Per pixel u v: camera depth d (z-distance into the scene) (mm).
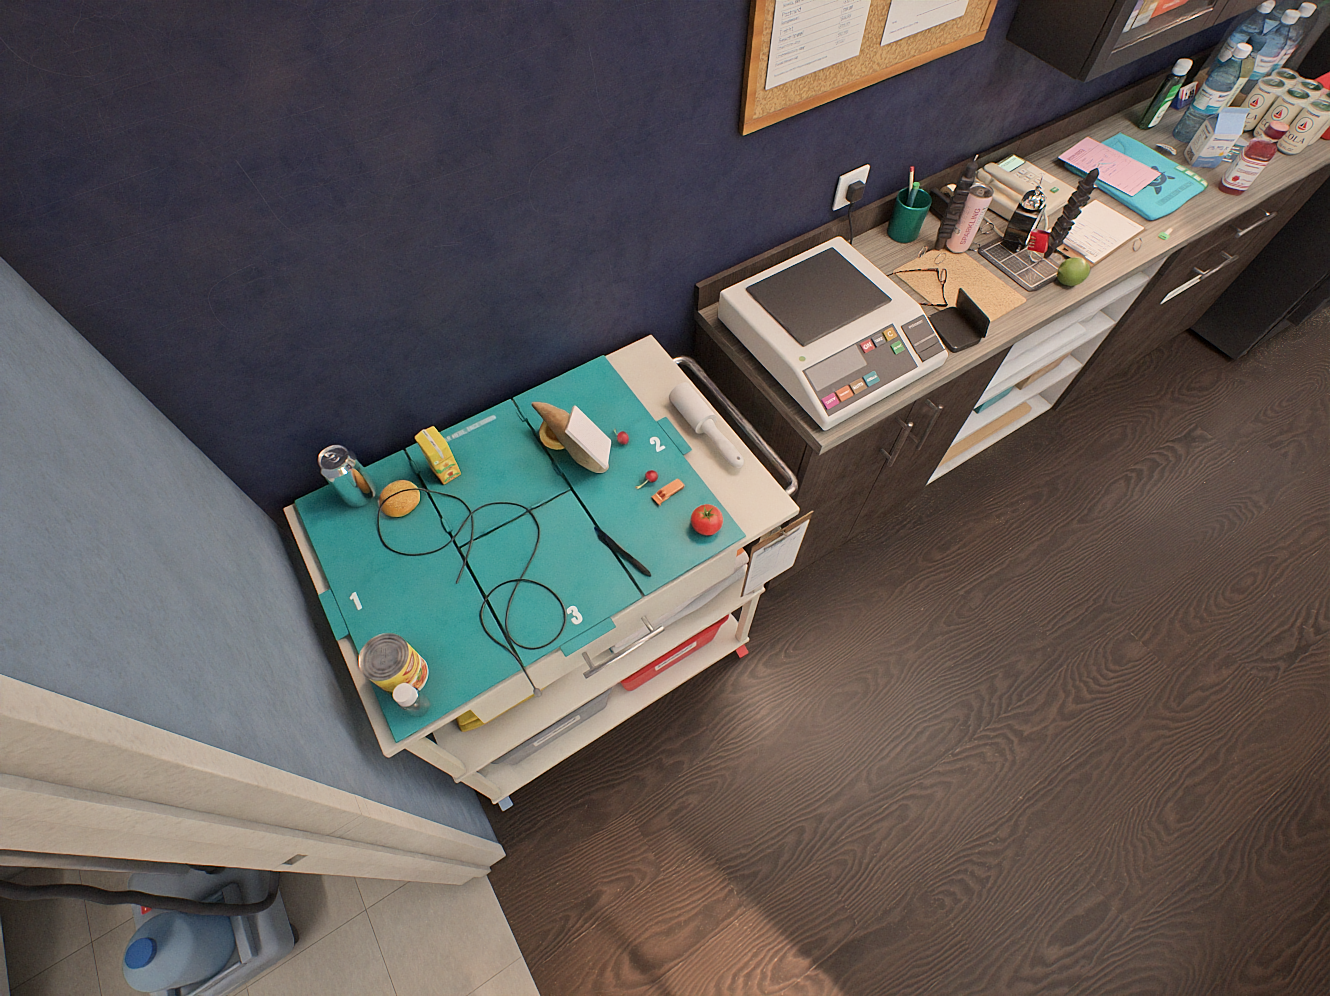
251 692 827
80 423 769
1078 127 1901
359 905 1758
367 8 816
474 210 1091
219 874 1646
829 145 1431
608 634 1248
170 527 856
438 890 1774
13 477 591
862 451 1606
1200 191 1767
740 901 1757
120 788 575
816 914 1742
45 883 1787
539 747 1790
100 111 752
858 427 1416
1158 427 2508
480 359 1338
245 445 1185
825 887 1772
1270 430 2499
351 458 1214
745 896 1763
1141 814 1854
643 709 2005
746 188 1391
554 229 1205
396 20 841
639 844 1825
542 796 1887
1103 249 1660
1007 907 1747
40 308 830
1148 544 2267
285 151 881
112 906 1760
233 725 738
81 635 565
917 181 1702
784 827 1844
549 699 1525
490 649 1157
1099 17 1314
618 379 1455
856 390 1383
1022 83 1639
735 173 1343
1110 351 2211
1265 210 1974
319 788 859
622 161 1177
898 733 1966
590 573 1227
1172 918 1733
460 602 1200
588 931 1726
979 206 1543
